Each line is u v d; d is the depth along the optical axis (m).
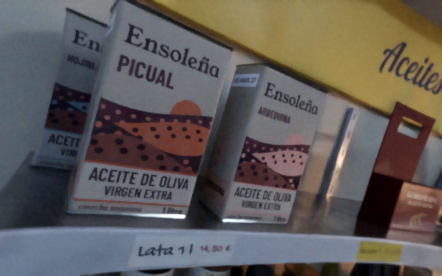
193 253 0.257
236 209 0.307
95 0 0.392
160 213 0.266
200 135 0.271
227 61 0.269
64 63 0.311
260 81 0.291
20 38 0.365
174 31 0.238
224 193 0.302
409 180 0.633
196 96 0.260
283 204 0.346
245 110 0.301
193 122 0.264
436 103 0.836
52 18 0.375
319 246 0.348
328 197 0.668
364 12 0.624
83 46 0.316
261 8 0.497
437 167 0.960
